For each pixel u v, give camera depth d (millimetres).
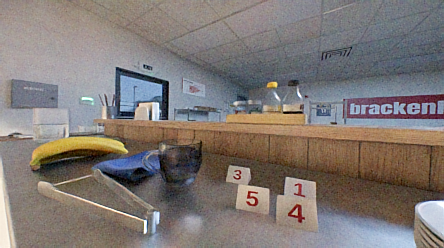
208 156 467
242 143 449
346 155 317
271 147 403
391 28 2195
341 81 4924
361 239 148
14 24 1458
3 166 345
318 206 203
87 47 1929
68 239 142
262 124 367
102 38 2061
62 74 1746
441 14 1895
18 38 1480
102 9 1902
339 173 324
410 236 153
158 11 1921
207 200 214
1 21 1397
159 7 1852
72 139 351
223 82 4833
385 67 3768
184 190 243
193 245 138
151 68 2640
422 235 117
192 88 3607
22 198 212
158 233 151
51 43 1665
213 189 248
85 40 1910
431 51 2884
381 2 1714
